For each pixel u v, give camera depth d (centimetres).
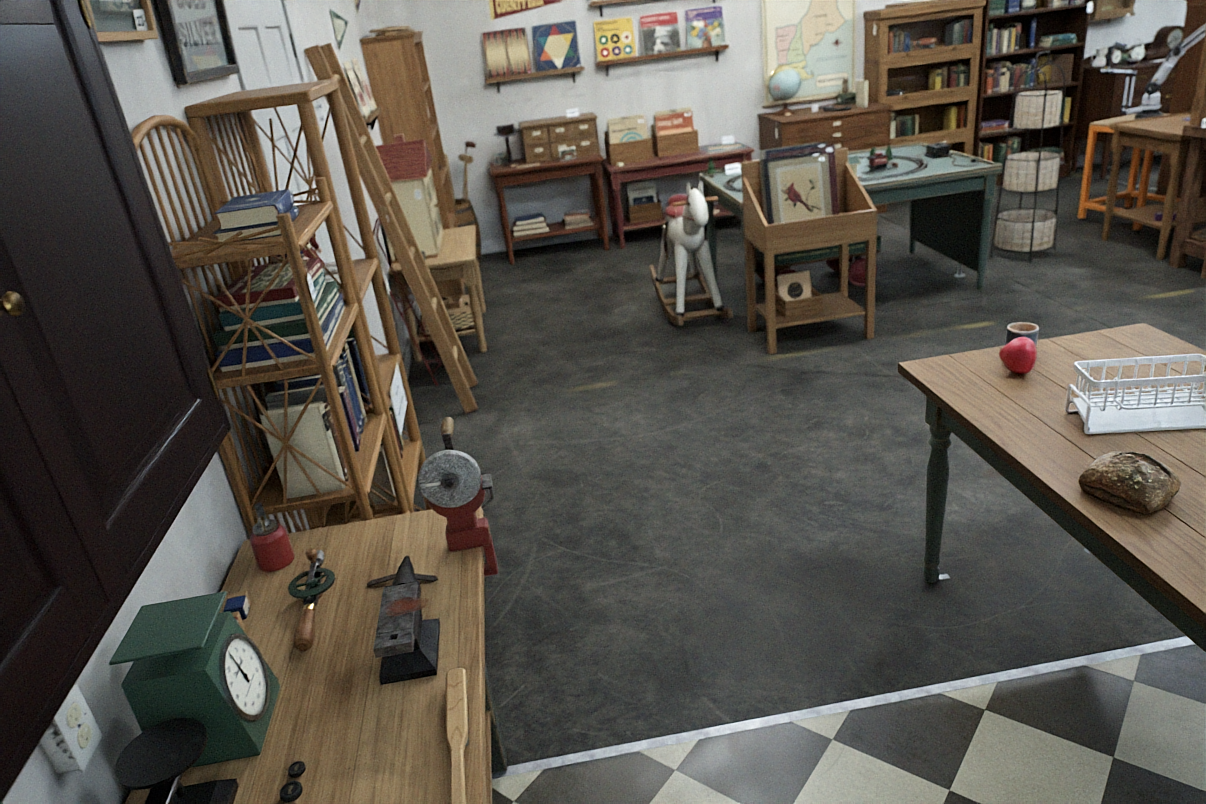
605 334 522.6
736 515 326.7
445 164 648.9
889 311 503.5
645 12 674.5
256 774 134.0
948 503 317.8
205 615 135.5
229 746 136.2
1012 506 311.4
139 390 111.1
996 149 741.7
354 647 159.2
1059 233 602.2
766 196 460.4
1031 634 252.0
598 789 219.8
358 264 269.8
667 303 539.7
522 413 432.7
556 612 286.4
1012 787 206.5
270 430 198.2
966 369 246.1
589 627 277.6
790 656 255.2
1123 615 254.7
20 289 88.7
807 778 215.5
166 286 124.4
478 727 137.6
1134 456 177.9
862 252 541.9
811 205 463.4
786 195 460.9
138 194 120.0
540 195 723.4
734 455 368.9
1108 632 249.2
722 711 238.8
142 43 190.5
